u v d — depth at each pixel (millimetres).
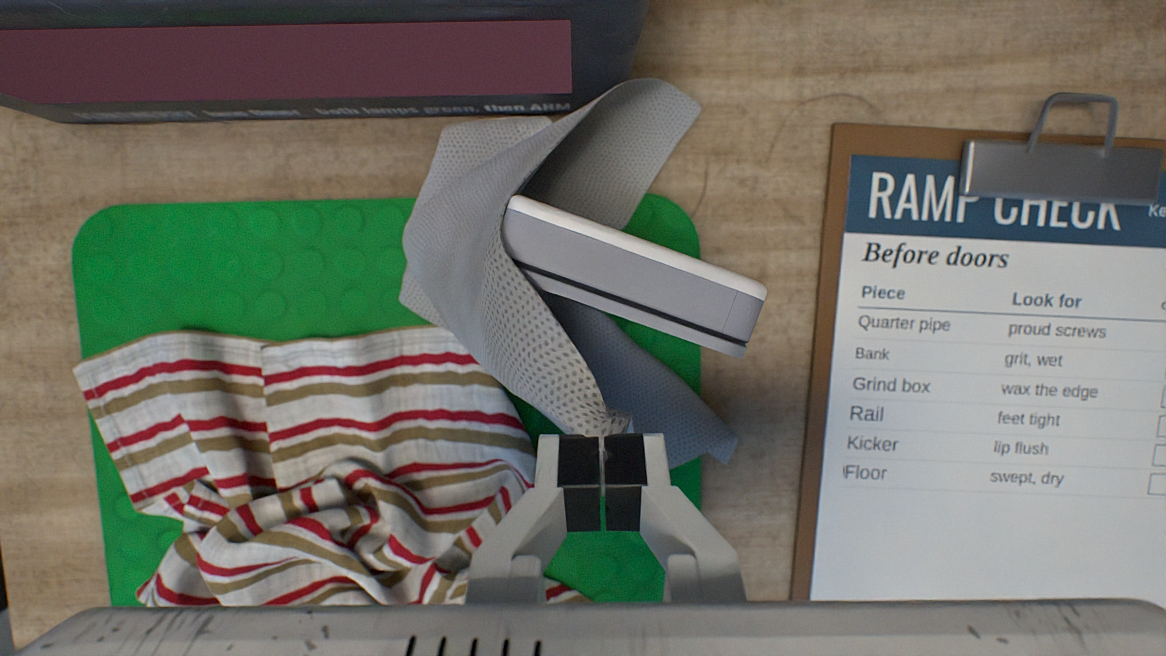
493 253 155
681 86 294
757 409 312
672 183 299
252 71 218
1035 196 292
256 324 298
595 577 316
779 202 301
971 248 300
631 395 295
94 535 313
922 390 308
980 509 316
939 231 299
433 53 204
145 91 238
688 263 159
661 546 129
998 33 294
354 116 285
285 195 296
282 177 295
